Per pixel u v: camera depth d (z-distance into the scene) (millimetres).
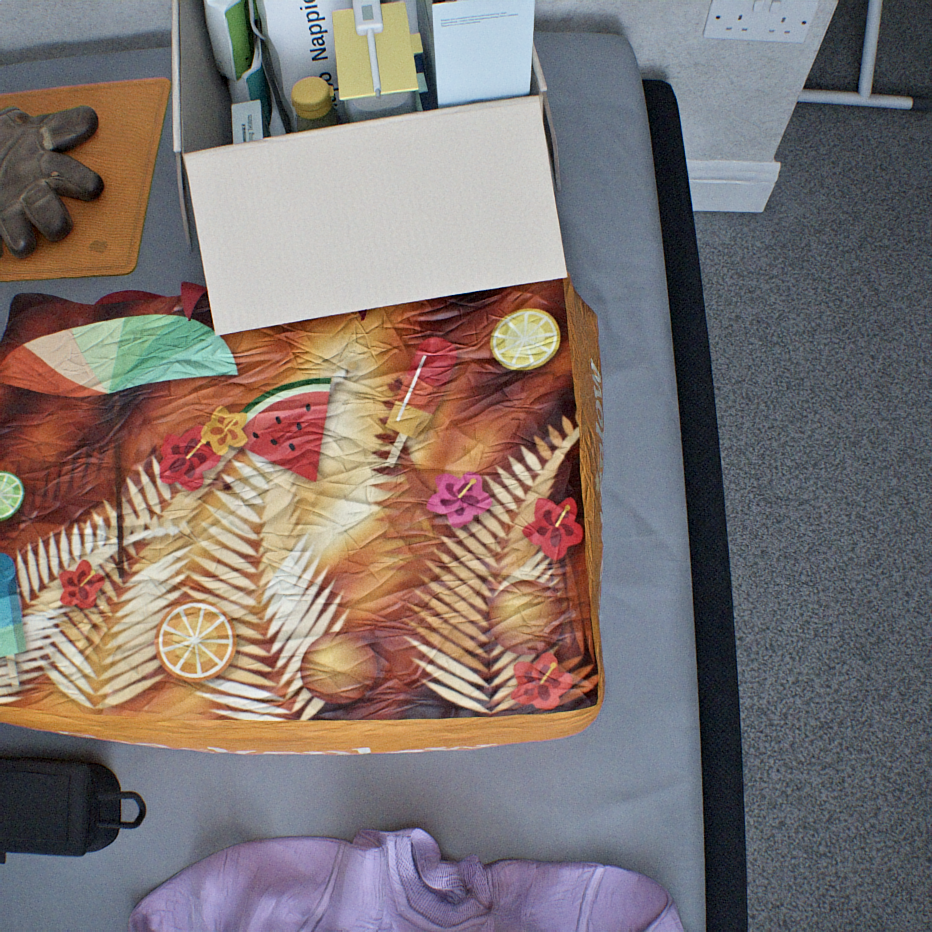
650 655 864
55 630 721
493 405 776
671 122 1188
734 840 891
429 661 708
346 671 708
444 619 718
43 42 1196
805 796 1248
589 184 1042
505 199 741
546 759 834
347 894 759
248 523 752
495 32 661
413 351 799
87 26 1174
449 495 753
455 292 751
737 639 1329
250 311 744
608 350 971
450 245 745
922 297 1512
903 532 1374
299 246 738
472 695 698
